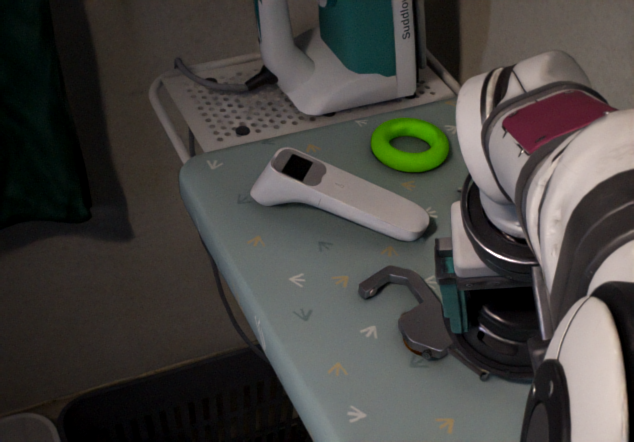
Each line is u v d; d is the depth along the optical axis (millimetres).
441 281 587
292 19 1245
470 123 435
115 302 1422
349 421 687
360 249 818
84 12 1122
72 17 1119
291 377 721
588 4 908
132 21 1154
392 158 888
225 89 990
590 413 163
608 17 887
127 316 1449
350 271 798
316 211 851
